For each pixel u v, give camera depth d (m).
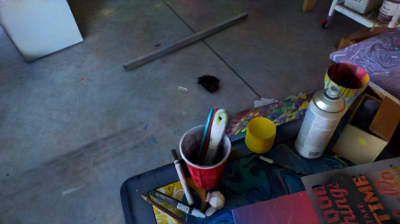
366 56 0.813
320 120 0.527
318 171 0.596
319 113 0.520
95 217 1.122
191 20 2.106
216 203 0.539
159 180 0.598
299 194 0.532
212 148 0.536
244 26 2.022
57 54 1.881
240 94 1.558
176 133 1.392
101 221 1.110
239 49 1.838
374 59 0.800
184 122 1.438
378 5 1.780
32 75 1.742
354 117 0.631
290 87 1.579
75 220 1.117
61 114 1.510
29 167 1.293
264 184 0.582
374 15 1.726
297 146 0.626
